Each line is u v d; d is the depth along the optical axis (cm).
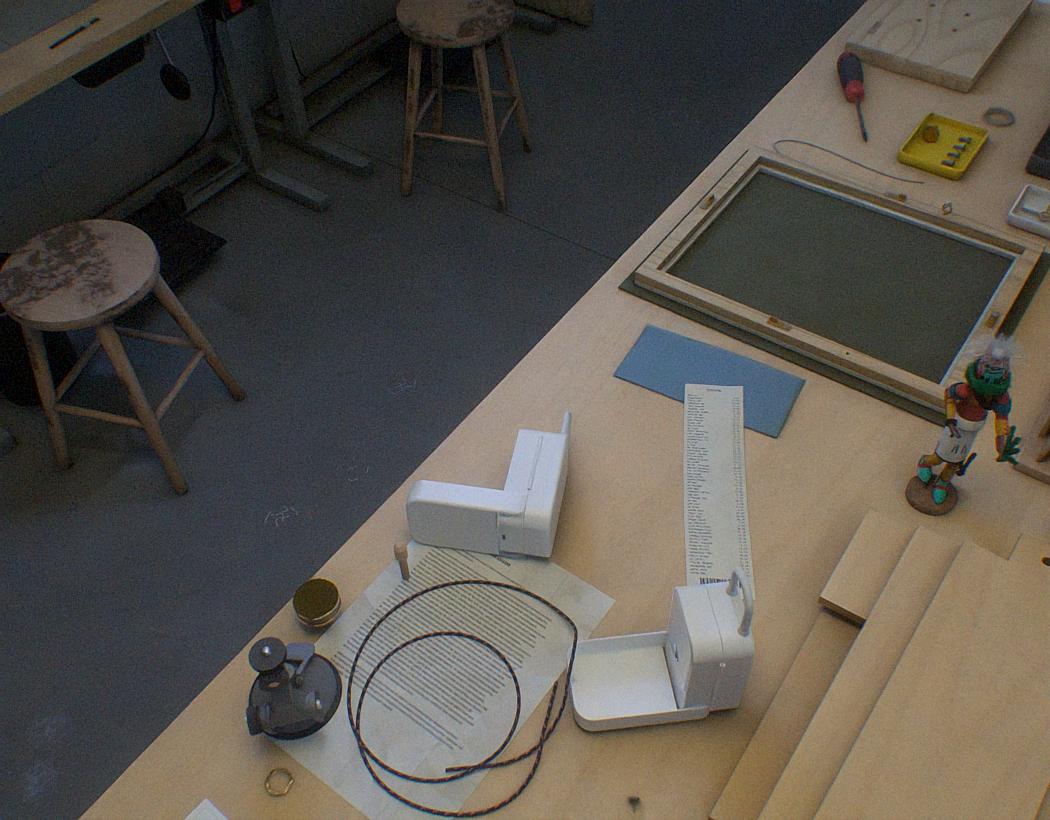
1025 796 79.7
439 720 91.7
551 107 315.6
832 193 138.0
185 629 199.8
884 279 127.3
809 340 117.9
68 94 264.0
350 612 99.3
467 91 288.3
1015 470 107.8
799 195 139.0
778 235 133.7
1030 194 137.1
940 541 96.8
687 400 115.5
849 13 345.6
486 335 250.7
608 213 280.5
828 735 84.8
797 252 131.3
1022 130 147.6
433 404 236.2
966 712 84.4
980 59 155.3
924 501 104.5
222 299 262.7
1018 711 84.3
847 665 88.8
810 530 103.7
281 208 287.0
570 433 113.3
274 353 249.1
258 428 233.3
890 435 111.5
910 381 113.2
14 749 184.9
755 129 150.2
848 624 95.3
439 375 242.3
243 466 226.1
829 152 145.8
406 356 246.9
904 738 83.2
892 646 89.9
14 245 270.2
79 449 231.1
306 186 286.8
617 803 86.4
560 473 101.0
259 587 205.4
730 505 106.0
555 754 89.4
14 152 258.5
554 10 349.2
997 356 89.5
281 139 307.3
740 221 135.9
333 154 296.5
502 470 110.1
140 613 202.6
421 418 233.5
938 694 85.5
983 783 80.5
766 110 153.3
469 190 289.7
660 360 119.7
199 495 221.3
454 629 97.6
